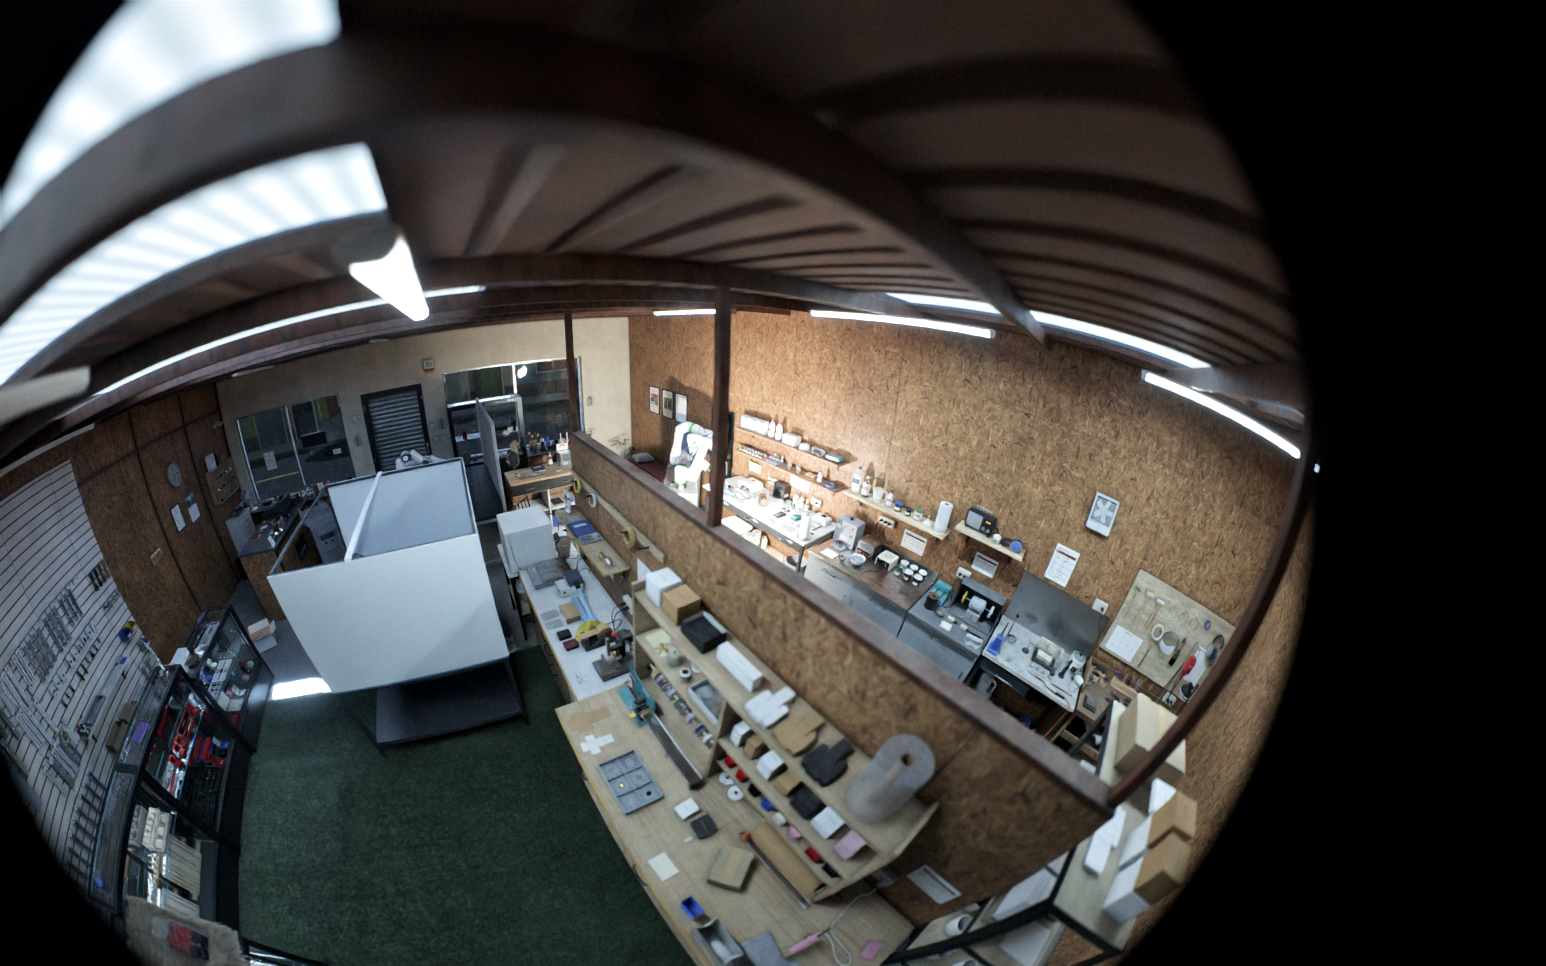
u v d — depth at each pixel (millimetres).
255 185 257
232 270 386
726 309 1267
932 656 2223
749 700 1202
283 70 74
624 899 1381
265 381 4207
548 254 950
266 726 2012
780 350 3907
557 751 2419
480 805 1929
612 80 166
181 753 949
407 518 3088
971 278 474
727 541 1469
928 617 2309
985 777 522
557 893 1399
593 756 1614
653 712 1787
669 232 823
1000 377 1927
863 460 3252
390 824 1633
